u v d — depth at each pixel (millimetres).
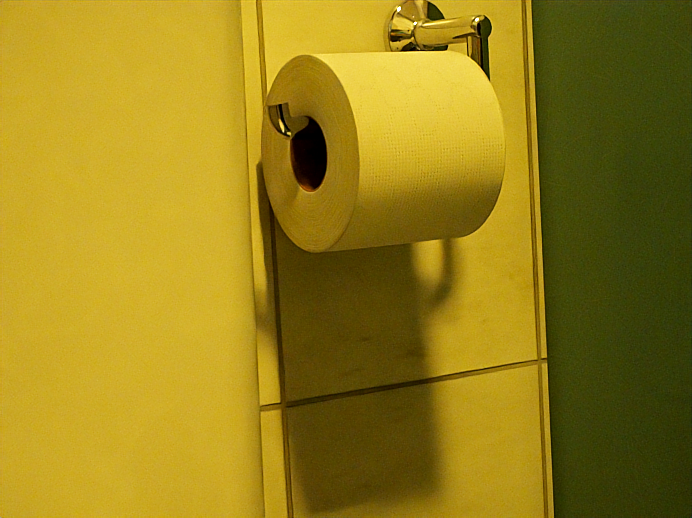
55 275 654
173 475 690
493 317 1005
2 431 646
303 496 934
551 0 989
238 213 703
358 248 860
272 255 914
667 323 925
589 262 982
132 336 675
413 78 834
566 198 995
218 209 694
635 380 955
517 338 1016
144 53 670
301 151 867
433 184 830
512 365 1015
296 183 860
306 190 852
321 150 874
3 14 635
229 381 703
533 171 1016
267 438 919
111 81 663
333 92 816
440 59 861
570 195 992
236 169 701
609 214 961
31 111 644
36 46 644
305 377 931
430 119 825
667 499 940
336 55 837
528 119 1012
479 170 843
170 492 690
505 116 1001
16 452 650
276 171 879
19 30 639
